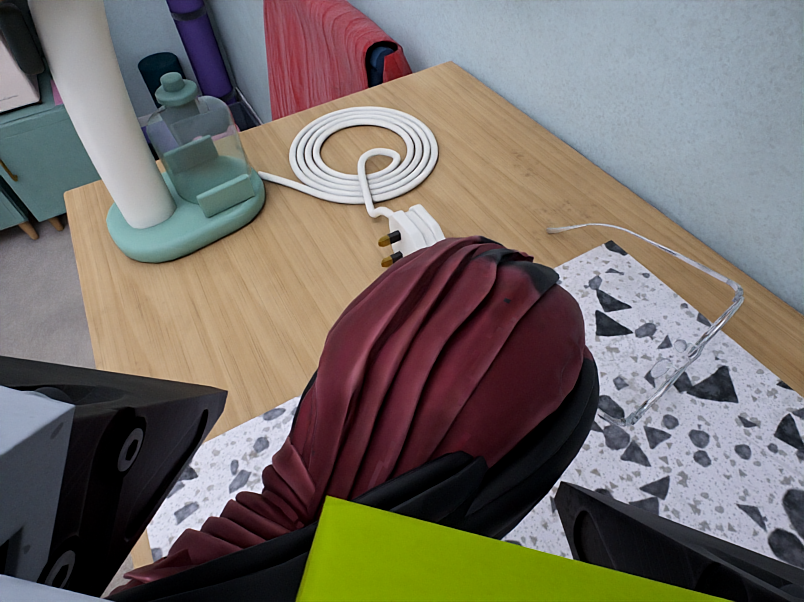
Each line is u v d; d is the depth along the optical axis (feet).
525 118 1.750
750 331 1.157
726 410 1.038
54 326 5.250
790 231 1.163
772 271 1.243
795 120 1.058
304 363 1.179
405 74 2.228
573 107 1.608
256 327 1.254
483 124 1.743
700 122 1.248
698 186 1.327
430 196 1.523
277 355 1.198
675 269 1.285
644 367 1.112
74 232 1.523
